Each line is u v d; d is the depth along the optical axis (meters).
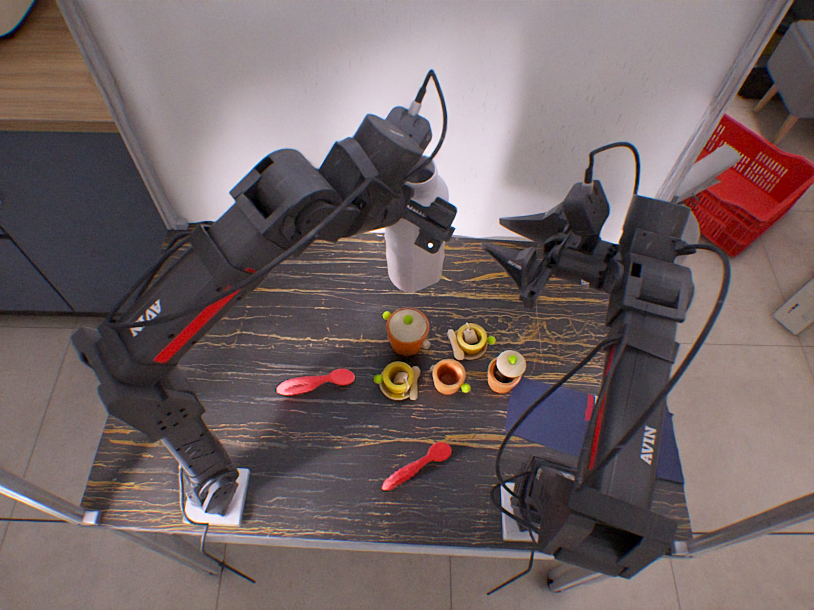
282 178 0.486
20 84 1.102
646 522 0.471
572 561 0.535
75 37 0.802
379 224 0.599
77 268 1.540
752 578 1.521
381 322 1.076
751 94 2.520
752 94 2.520
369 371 1.024
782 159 2.104
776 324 1.936
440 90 0.572
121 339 0.508
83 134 1.138
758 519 0.704
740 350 1.880
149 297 0.509
